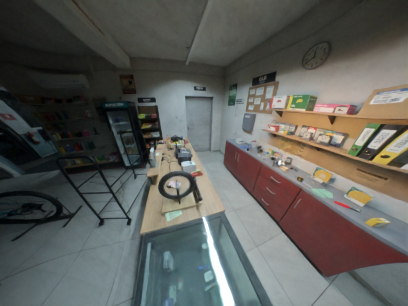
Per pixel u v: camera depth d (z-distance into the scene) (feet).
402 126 1.840
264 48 5.287
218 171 9.357
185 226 2.264
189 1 3.105
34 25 4.028
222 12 3.536
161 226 2.210
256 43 5.461
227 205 6.044
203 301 2.107
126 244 3.984
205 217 2.478
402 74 2.080
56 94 6.384
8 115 9.275
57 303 2.559
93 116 7.824
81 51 5.504
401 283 2.455
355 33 2.486
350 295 2.731
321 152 3.732
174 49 6.393
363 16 2.396
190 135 12.109
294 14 3.373
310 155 4.137
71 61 5.938
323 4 2.917
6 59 5.281
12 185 6.769
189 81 9.132
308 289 2.813
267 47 5.100
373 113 2.105
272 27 4.099
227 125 10.904
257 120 6.857
